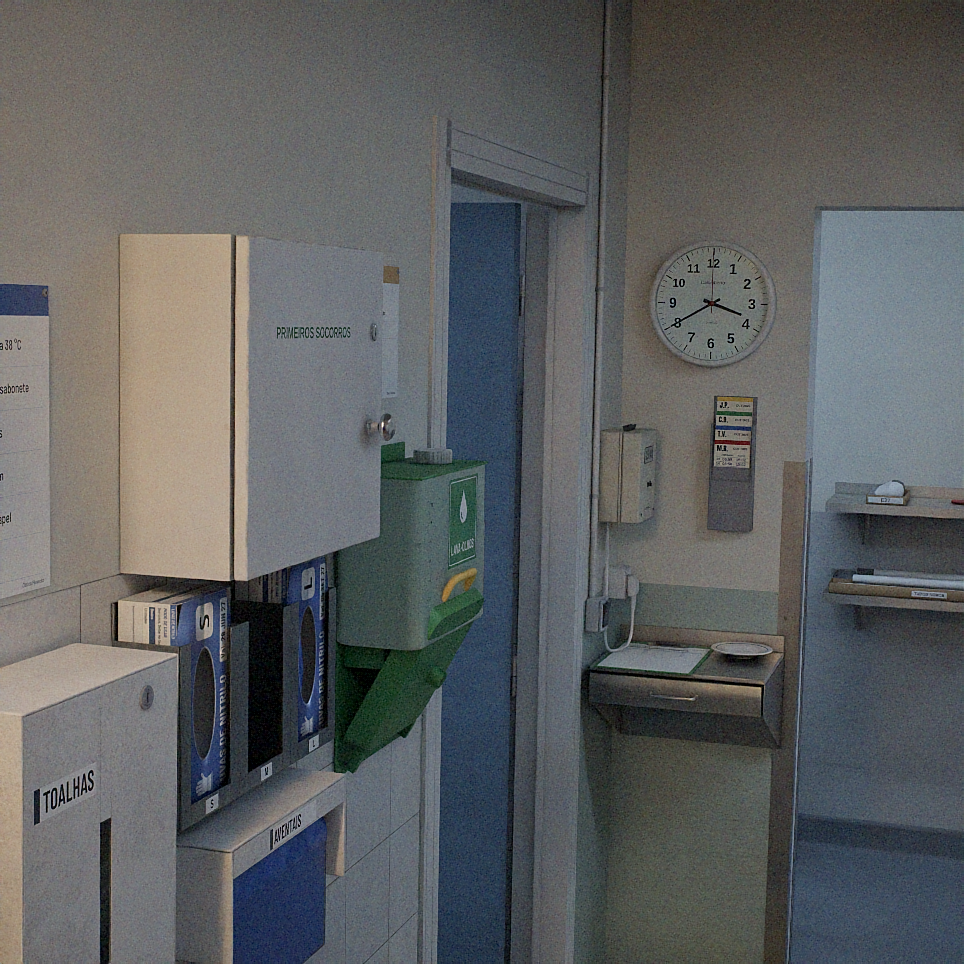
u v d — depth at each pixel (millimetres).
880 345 5458
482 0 2793
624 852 4062
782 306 3820
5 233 1504
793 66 3761
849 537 5547
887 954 4708
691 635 3946
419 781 2688
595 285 3654
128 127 1703
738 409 3863
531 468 3604
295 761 1993
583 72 3461
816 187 3771
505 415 3549
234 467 1690
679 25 3833
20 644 1562
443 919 3704
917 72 3678
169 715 1588
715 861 3991
